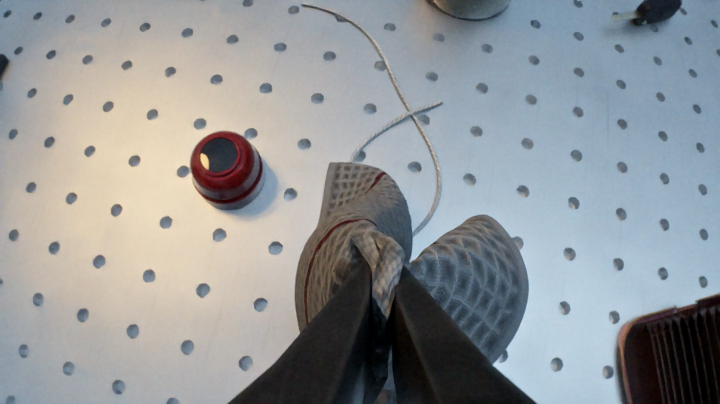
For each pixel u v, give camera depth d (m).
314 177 0.463
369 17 0.524
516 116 0.491
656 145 0.488
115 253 0.433
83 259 0.430
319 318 0.081
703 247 0.453
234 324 0.418
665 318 0.426
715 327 0.356
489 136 0.483
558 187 0.468
